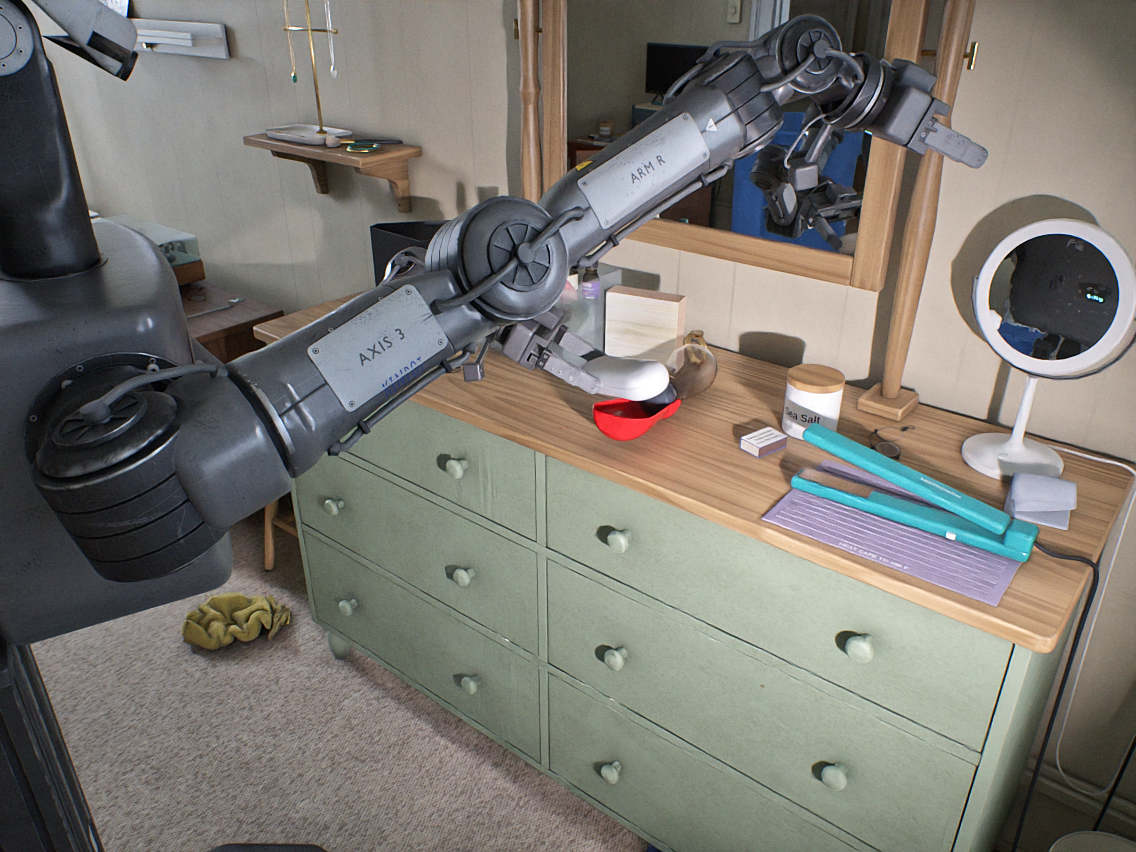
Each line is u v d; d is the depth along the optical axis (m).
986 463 1.218
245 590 2.310
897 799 1.145
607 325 1.522
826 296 1.472
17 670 0.778
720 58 0.783
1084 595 1.379
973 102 1.230
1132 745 1.293
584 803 1.726
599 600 1.375
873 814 1.179
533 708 1.598
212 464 0.552
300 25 2.051
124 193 2.882
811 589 1.111
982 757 1.039
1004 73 1.193
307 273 2.391
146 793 1.743
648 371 1.084
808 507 1.136
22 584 0.651
